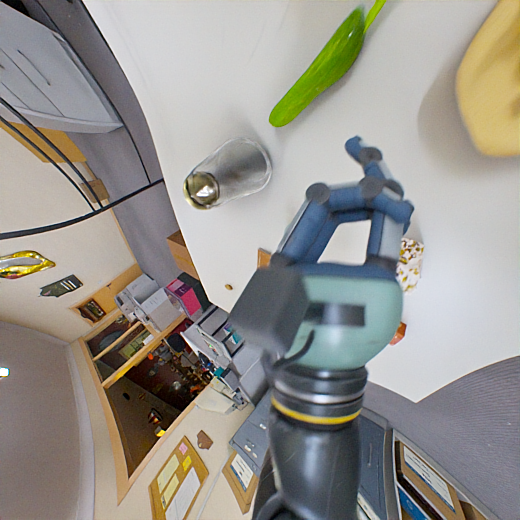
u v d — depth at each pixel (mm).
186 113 352
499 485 1584
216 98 296
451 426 1503
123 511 2238
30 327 3649
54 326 3865
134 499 2264
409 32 159
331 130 236
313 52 193
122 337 4206
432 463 1984
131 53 347
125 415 3827
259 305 62
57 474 2349
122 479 2376
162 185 2051
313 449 85
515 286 209
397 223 111
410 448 2039
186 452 2424
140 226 3305
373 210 133
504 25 129
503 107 137
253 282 71
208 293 813
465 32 150
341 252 345
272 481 96
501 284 214
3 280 3284
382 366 445
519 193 171
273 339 57
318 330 102
